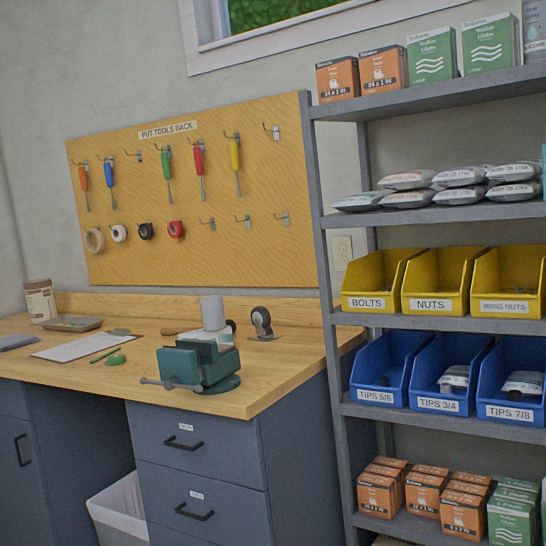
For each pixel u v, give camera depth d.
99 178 2.347
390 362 1.728
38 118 2.503
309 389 1.510
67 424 1.984
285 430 1.415
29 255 2.762
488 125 1.493
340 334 1.767
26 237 2.743
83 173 2.343
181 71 2.012
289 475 1.431
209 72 1.947
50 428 1.929
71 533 1.999
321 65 1.362
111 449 2.142
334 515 1.626
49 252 2.667
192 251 2.148
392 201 1.349
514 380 1.426
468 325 1.274
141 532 1.853
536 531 1.375
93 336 2.093
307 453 1.503
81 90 2.314
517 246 1.467
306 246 1.865
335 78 1.349
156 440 1.522
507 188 1.205
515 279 1.487
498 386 1.490
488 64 1.161
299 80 1.766
